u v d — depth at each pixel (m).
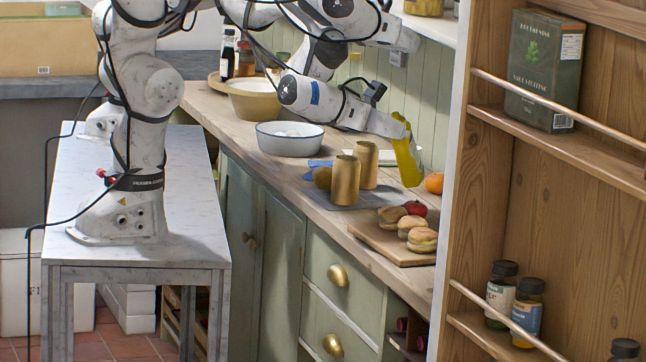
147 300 4.920
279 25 4.903
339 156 3.456
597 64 1.906
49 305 2.954
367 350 3.228
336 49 3.205
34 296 4.821
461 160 2.087
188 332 4.196
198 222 3.207
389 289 3.109
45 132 5.092
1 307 4.794
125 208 3.030
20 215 5.146
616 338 1.821
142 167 3.033
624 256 1.871
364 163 3.568
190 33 5.181
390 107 4.073
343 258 3.339
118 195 3.035
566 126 1.930
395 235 3.218
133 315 4.917
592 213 1.936
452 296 2.148
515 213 2.124
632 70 1.833
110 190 3.047
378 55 4.140
